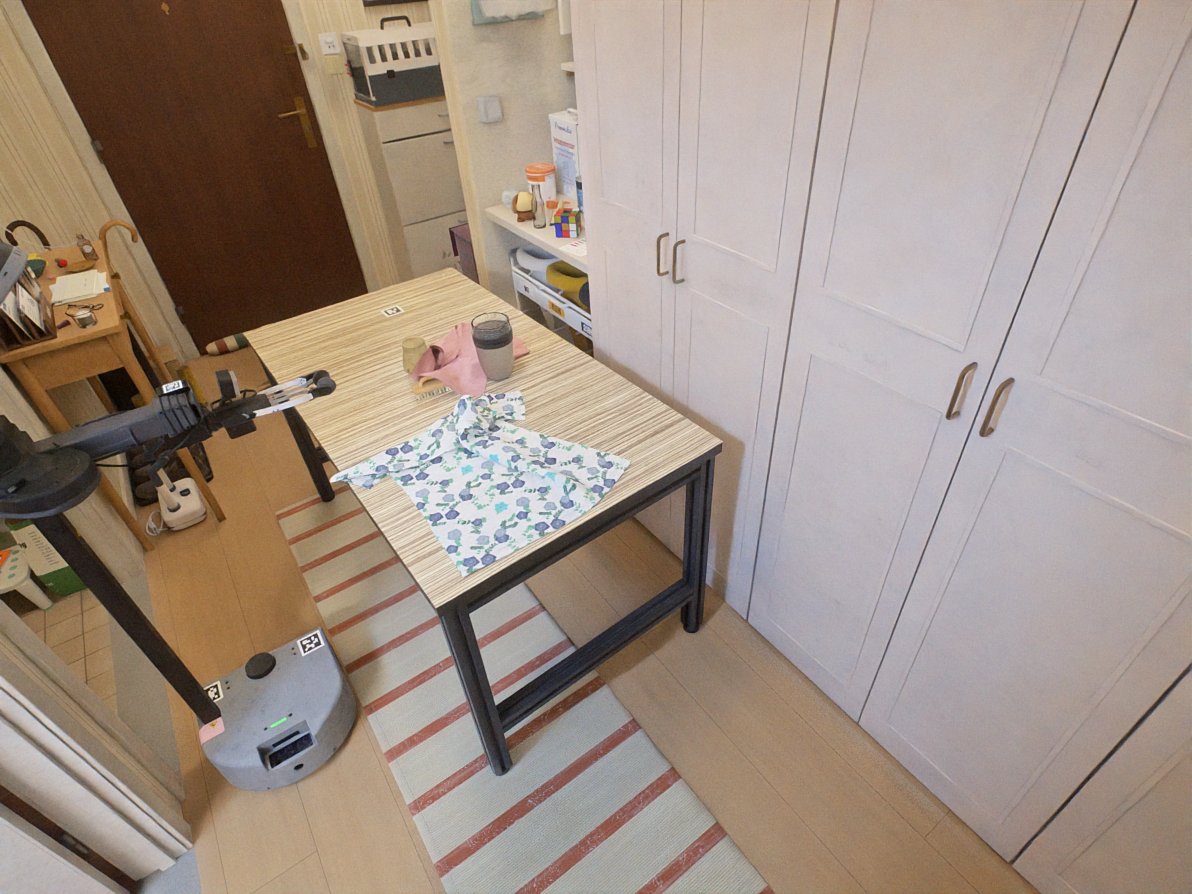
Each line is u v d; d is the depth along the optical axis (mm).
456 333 1951
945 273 1007
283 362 1884
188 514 2363
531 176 2325
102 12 2590
